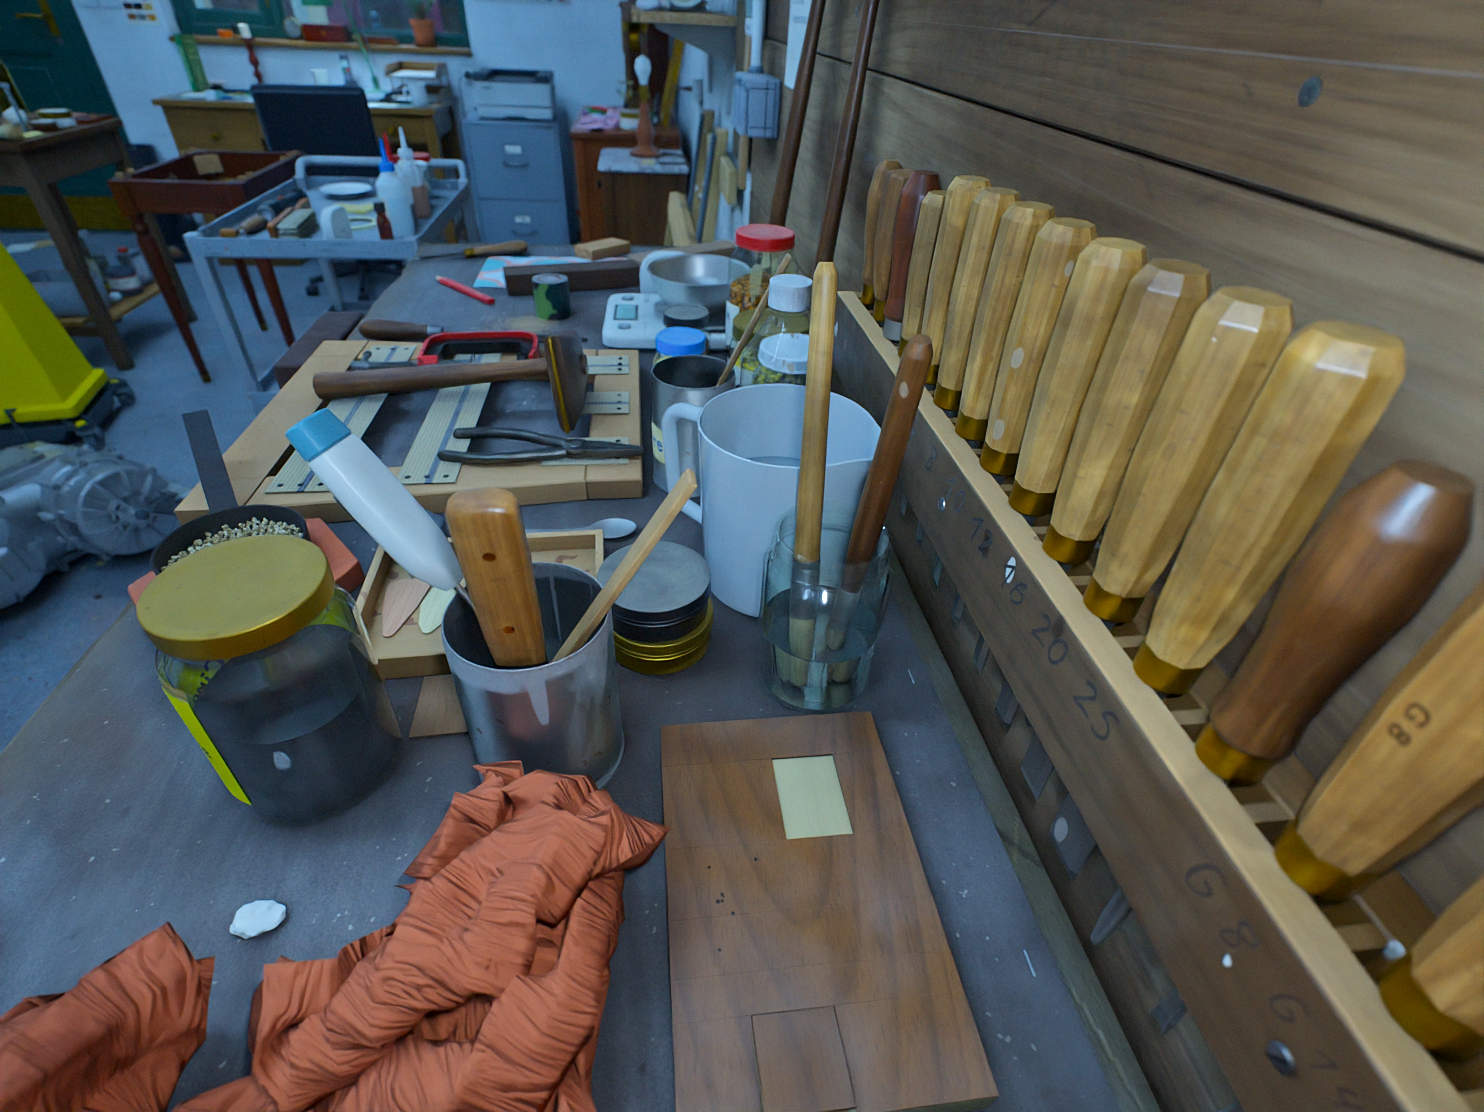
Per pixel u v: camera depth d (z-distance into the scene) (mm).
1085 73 345
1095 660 276
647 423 773
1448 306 194
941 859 390
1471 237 188
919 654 513
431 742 436
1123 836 262
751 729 434
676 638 469
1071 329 298
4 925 343
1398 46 204
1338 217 228
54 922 345
